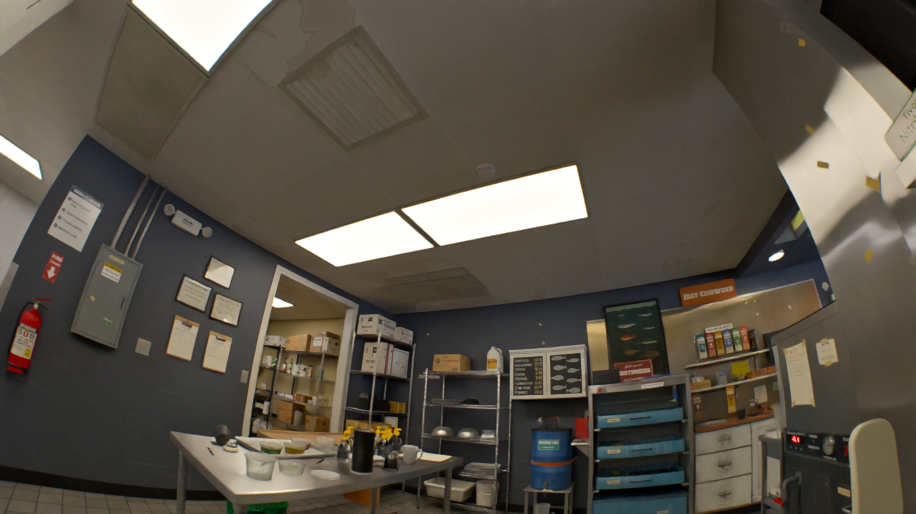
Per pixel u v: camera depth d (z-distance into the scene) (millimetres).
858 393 337
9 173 1323
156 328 1675
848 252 412
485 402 3338
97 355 1191
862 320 358
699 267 2672
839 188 419
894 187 240
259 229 2442
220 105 1262
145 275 1663
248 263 2587
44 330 864
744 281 2527
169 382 1665
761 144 1227
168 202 1902
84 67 794
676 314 2793
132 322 1502
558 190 1819
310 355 4901
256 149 1579
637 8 823
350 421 3156
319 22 953
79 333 1064
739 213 1817
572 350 2890
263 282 2710
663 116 1243
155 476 1281
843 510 306
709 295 2670
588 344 3123
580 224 2151
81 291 1166
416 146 1583
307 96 1278
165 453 1432
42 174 1473
